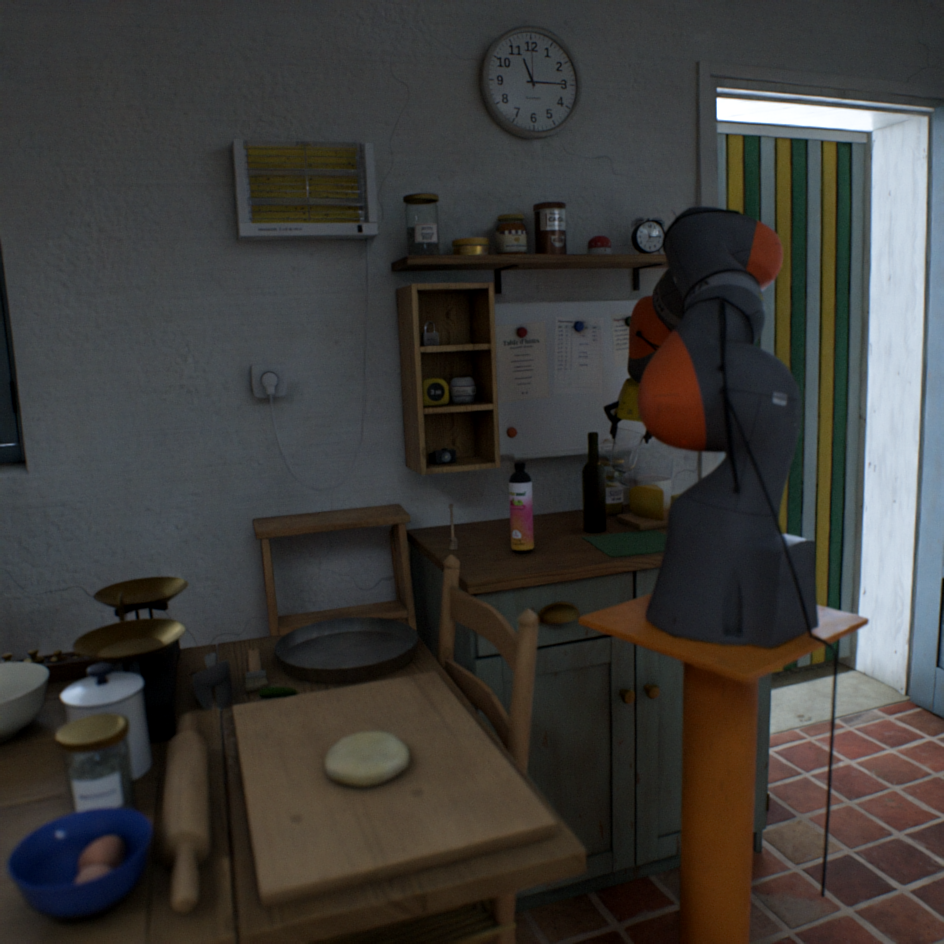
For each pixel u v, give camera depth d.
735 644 1.192
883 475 2.949
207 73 1.869
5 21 1.720
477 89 2.076
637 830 1.919
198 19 1.846
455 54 2.044
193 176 1.891
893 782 2.362
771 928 1.803
